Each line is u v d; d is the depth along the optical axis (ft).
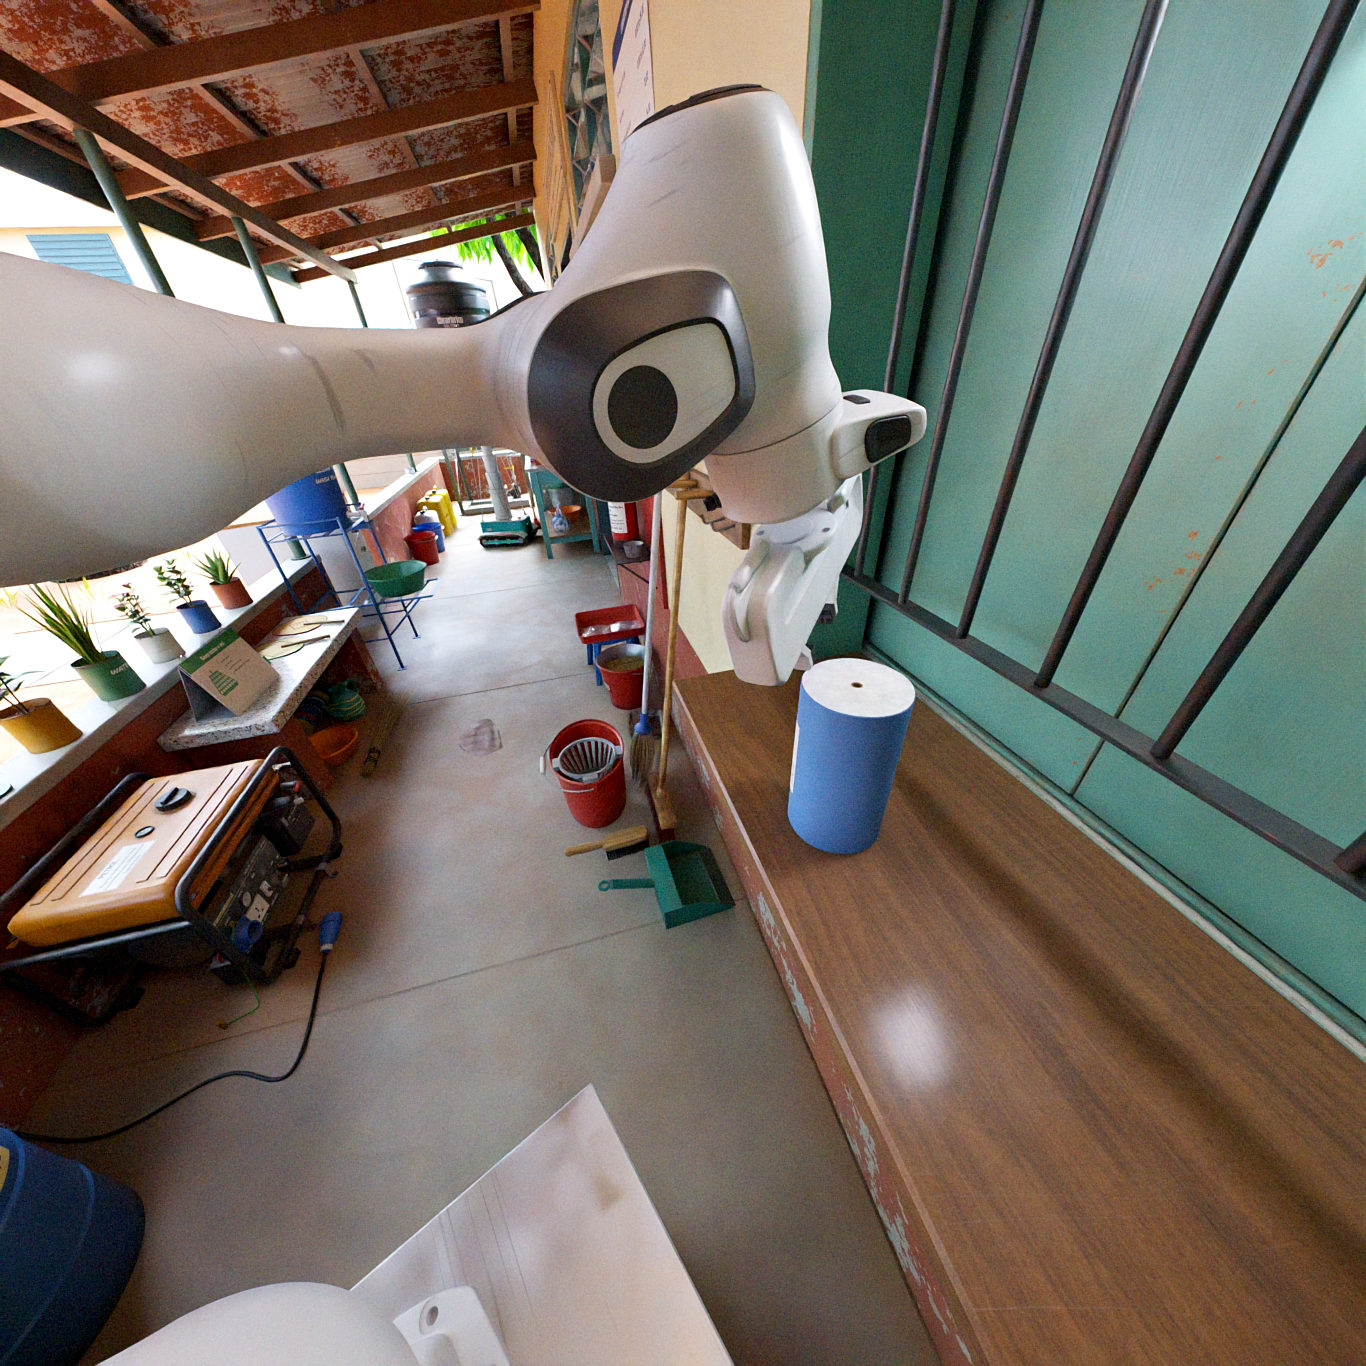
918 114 1.753
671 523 5.015
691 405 0.722
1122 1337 0.896
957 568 2.277
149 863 3.870
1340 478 0.847
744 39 2.011
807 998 3.611
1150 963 1.431
